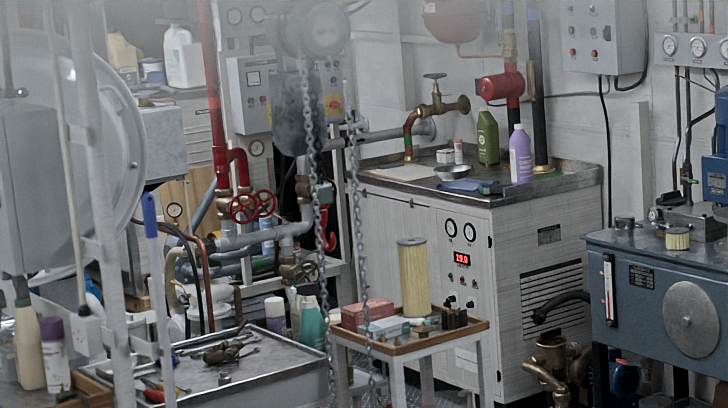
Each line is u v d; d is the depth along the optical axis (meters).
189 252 4.602
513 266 5.128
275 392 3.752
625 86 5.167
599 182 5.335
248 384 3.684
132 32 0.086
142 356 3.890
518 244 5.130
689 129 4.667
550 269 5.242
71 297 4.186
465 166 5.509
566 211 5.258
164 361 3.080
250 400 3.707
